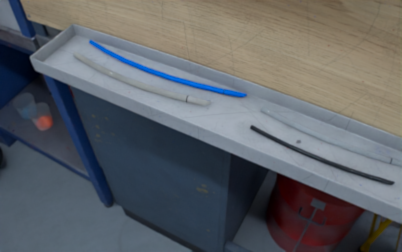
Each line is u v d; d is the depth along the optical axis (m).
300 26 0.408
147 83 0.547
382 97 0.416
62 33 0.605
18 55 1.534
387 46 0.368
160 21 0.515
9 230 1.409
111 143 1.010
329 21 0.384
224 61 0.509
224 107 0.511
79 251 1.355
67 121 1.062
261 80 0.499
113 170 1.146
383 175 0.431
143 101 0.522
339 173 0.435
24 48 0.893
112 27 0.577
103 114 0.912
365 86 0.418
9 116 1.520
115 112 0.873
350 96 0.440
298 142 0.468
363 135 0.469
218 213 0.981
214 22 0.468
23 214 1.458
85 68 0.574
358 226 1.401
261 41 0.452
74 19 0.612
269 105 0.512
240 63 0.497
